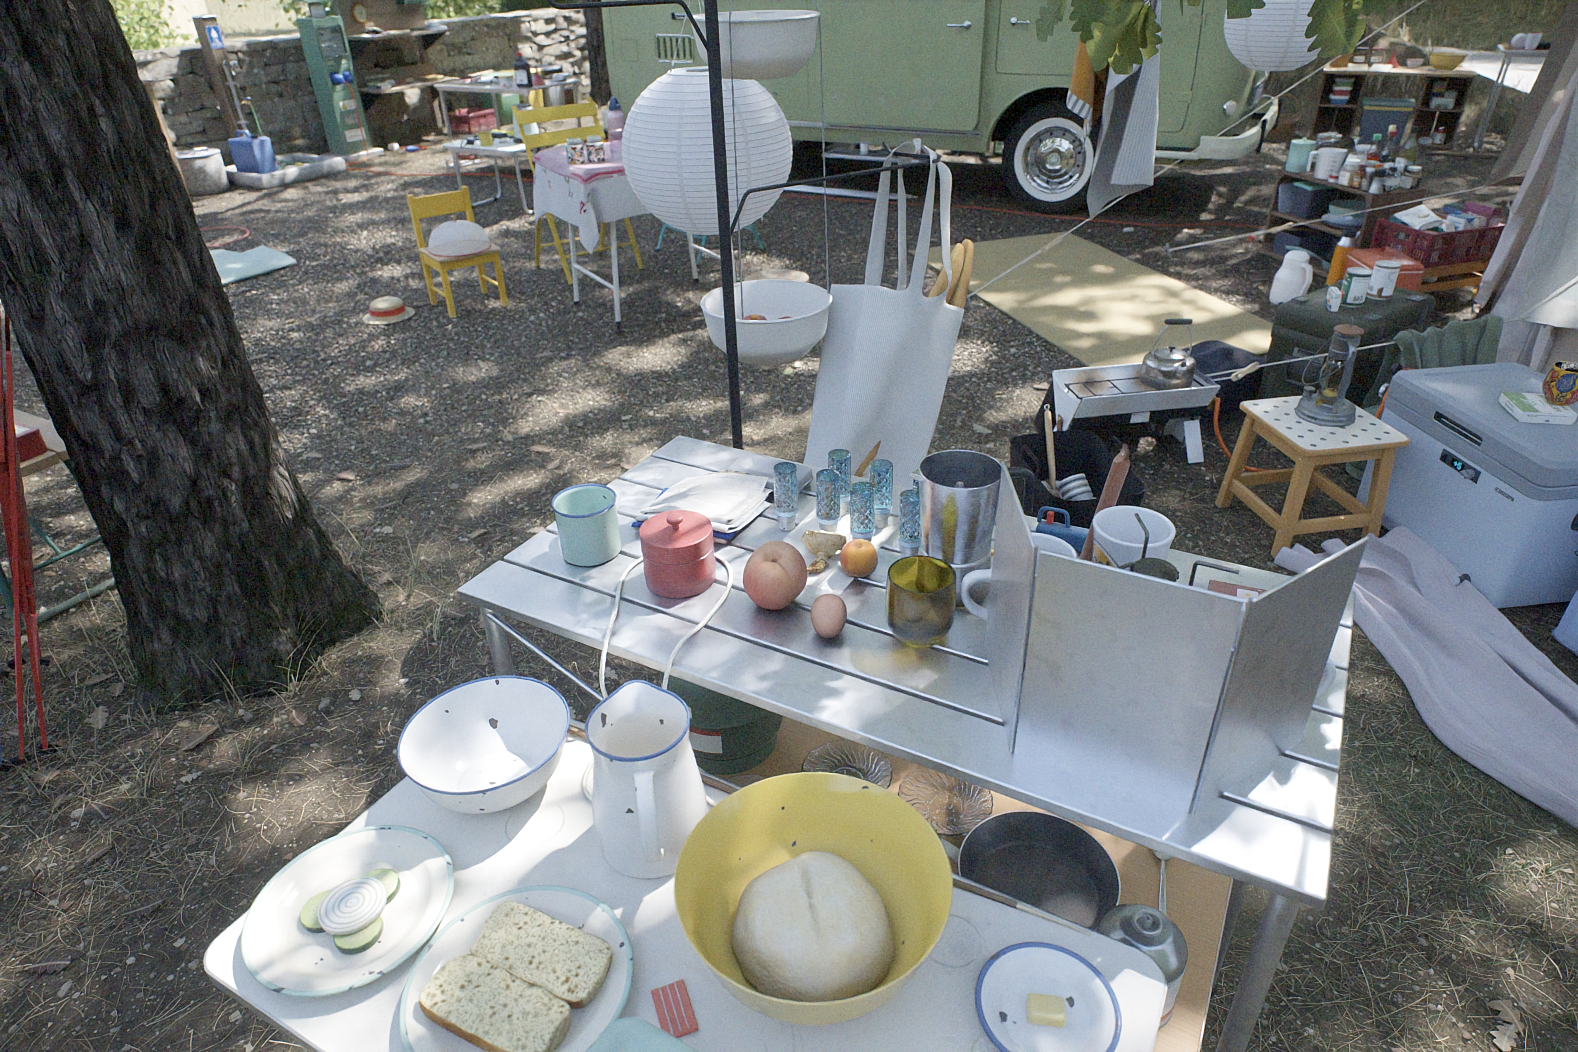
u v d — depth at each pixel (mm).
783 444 3320
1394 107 7274
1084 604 837
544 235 5857
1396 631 2306
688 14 1563
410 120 9086
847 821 940
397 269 5299
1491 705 2109
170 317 1902
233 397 2064
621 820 924
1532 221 4046
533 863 982
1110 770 908
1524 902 1687
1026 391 3649
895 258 5219
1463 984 1563
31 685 2322
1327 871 828
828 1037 818
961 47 5577
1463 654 2210
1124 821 880
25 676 2352
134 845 1891
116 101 1776
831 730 1007
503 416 3593
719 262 5234
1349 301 3100
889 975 840
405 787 1077
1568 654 2258
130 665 2373
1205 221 5683
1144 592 803
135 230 1814
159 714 2216
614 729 974
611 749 987
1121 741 886
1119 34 1568
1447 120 7415
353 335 4402
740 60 1745
